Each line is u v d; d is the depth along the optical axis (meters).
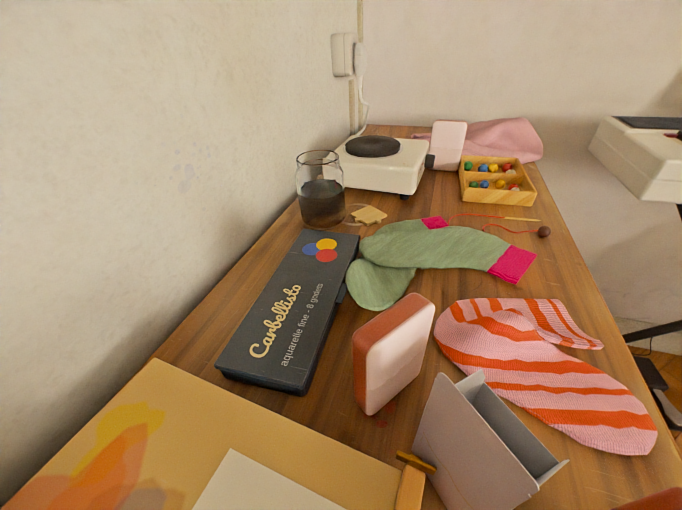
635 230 0.831
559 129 0.735
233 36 0.326
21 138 0.176
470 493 0.139
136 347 0.274
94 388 0.242
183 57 0.271
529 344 0.233
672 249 0.834
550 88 0.690
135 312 0.267
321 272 0.311
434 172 0.558
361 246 0.350
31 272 0.191
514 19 0.635
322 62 0.556
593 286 0.310
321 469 0.174
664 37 0.587
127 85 0.228
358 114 0.838
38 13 0.174
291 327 0.255
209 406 0.204
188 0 0.266
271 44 0.395
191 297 0.331
